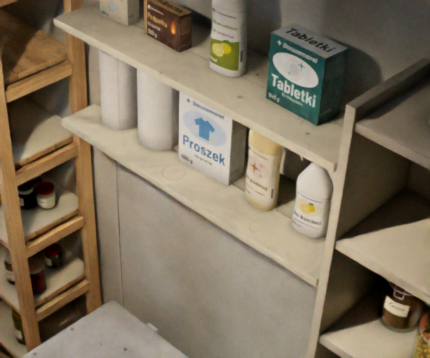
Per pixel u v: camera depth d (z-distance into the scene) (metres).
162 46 1.946
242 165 2.031
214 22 1.790
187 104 1.986
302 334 2.302
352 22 1.713
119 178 2.640
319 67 1.610
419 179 1.727
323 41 1.648
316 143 1.633
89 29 2.009
